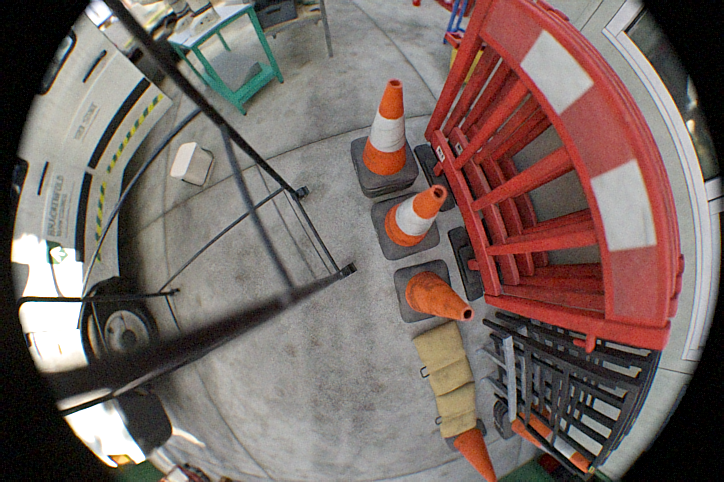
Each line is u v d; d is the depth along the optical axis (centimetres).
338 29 138.7
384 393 92.2
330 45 116.8
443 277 99.4
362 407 90.6
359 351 96.8
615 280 19.6
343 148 114.5
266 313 19.6
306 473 76.7
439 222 107.1
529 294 65.4
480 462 51.9
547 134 61.5
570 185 58.3
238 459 75.4
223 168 114.5
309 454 81.9
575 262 62.8
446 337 88.3
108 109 37.5
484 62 47.6
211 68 70.9
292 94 123.0
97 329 36.3
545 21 14.3
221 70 102.8
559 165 31.8
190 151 90.7
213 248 106.1
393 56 129.1
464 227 106.5
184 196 112.2
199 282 102.6
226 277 103.3
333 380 93.9
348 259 104.6
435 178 104.8
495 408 84.3
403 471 77.7
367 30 137.5
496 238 83.5
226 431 82.3
